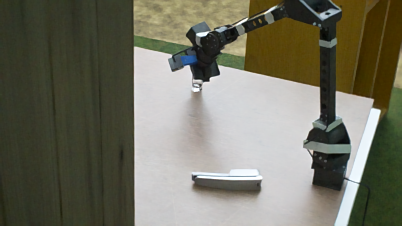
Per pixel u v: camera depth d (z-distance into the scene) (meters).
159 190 2.499
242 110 2.833
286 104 2.869
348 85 3.449
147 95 2.882
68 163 1.193
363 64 3.693
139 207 2.438
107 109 1.302
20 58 0.980
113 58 1.280
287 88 2.946
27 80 1.010
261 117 2.805
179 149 2.655
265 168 2.597
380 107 4.134
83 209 1.293
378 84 4.081
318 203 2.480
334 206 2.472
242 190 2.512
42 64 1.041
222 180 2.493
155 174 2.556
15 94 0.987
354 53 3.360
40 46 1.025
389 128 4.080
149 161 2.603
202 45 2.703
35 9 0.991
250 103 2.866
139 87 2.918
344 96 2.919
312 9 2.302
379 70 4.041
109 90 1.293
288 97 2.903
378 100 4.125
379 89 4.092
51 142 1.119
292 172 2.587
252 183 2.500
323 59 2.372
